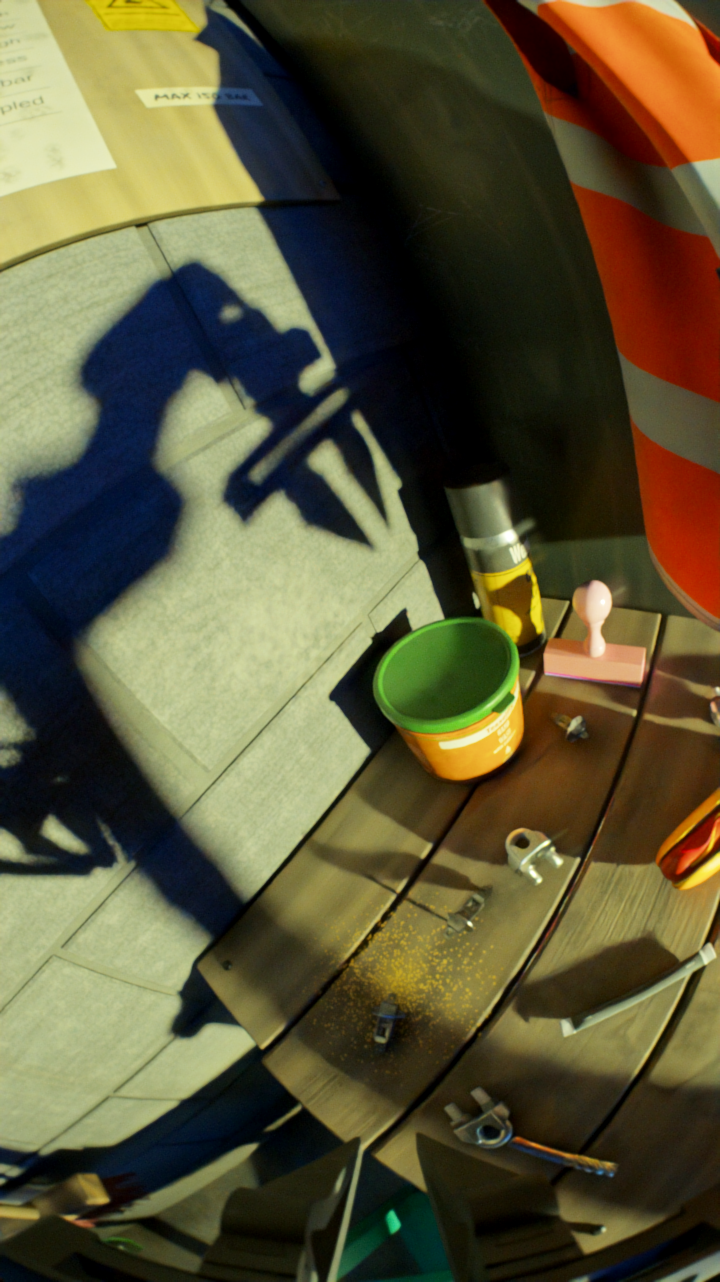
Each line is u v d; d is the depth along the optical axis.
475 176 0.212
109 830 0.235
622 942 0.186
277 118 0.180
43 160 0.092
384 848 0.325
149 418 0.219
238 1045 0.341
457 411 0.439
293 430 0.295
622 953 0.180
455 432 0.441
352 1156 0.058
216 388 0.245
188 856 0.282
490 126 0.161
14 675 0.187
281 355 0.273
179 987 0.280
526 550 0.363
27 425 0.168
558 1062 0.141
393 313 0.344
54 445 0.182
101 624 0.222
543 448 0.393
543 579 0.516
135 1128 0.224
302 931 0.288
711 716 0.264
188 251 0.199
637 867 0.220
